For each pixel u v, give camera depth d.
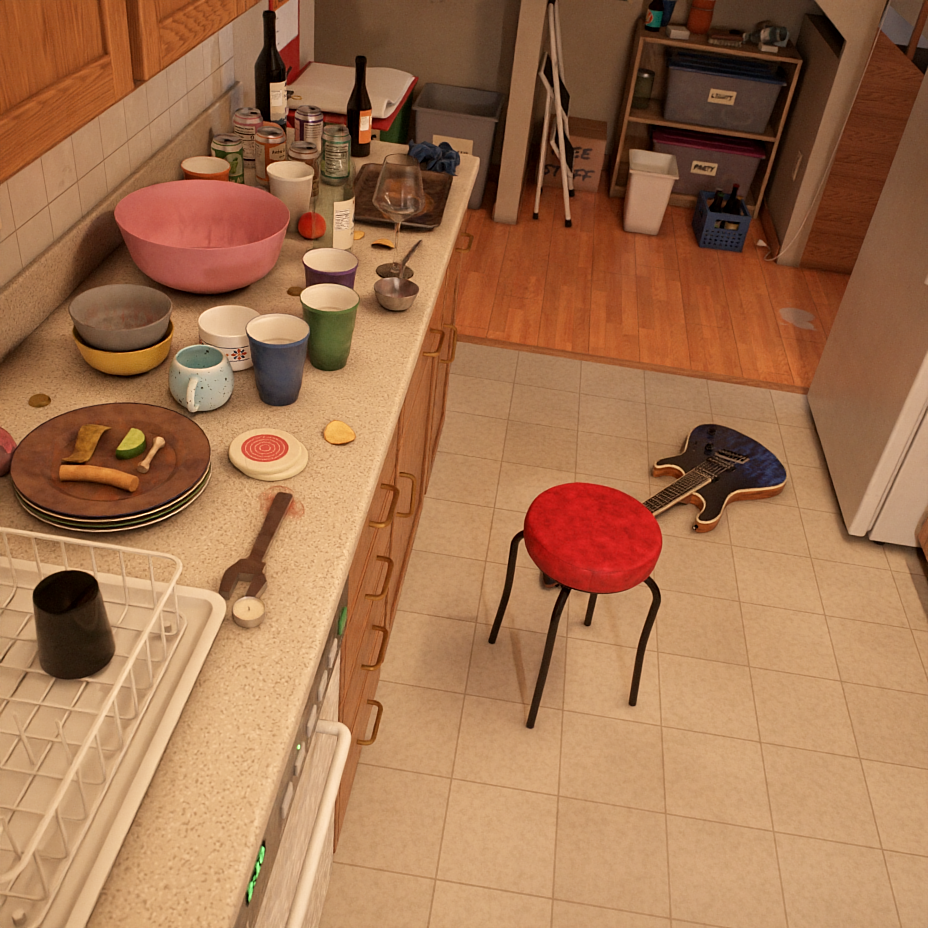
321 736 1.348
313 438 1.443
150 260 1.647
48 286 1.617
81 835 0.884
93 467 1.254
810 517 2.932
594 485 2.162
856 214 4.248
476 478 2.905
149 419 1.368
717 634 2.494
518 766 2.108
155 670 1.067
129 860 0.894
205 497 1.310
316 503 1.326
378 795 2.013
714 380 3.521
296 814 1.234
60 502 1.208
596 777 2.107
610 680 2.331
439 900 1.847
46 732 0.989
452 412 3.172
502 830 1.980
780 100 4.633
